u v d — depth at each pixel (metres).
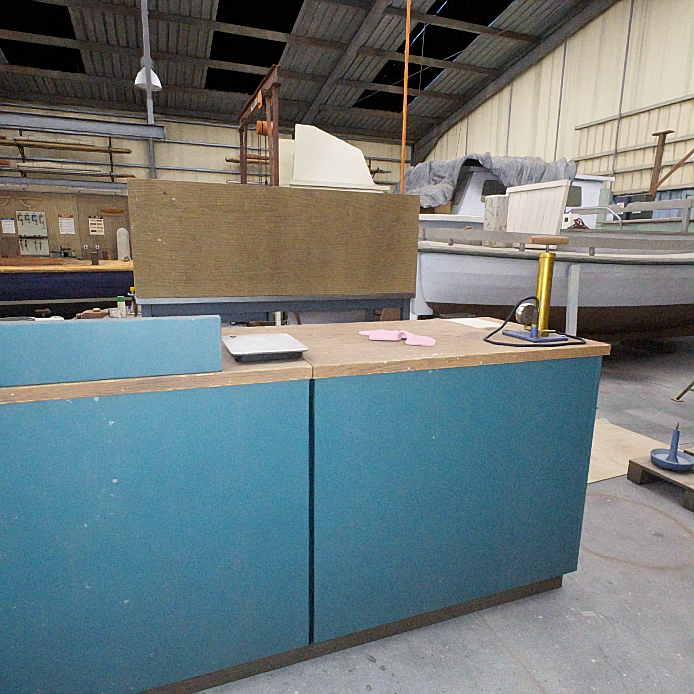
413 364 1.354
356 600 1.451
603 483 2.615
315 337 1.635
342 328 1.823
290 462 1.290
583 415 1.635
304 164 9.015
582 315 4.941
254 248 2.855
